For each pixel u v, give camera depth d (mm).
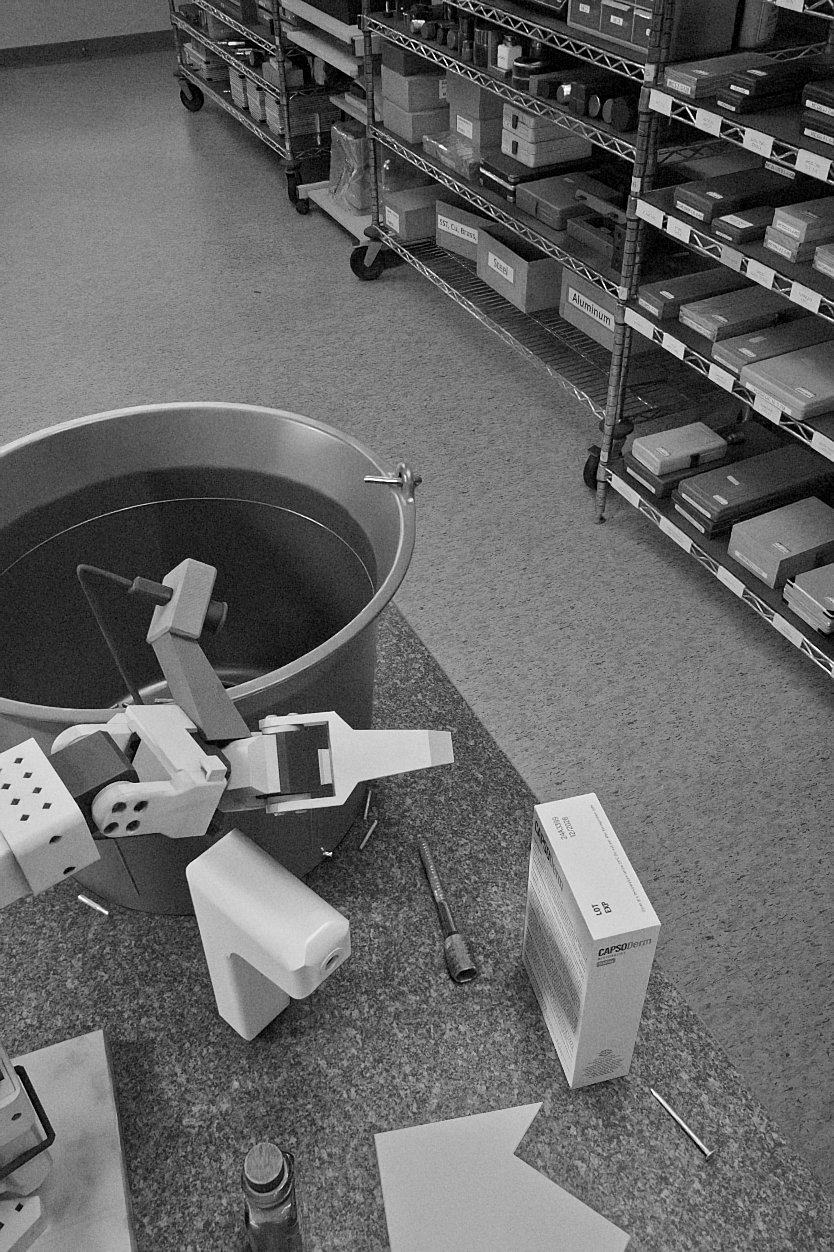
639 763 2064
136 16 6221
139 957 681
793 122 1831
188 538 801
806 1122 1546
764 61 2003
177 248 4089
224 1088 615
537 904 608
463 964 655
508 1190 570
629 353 2561
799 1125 1543
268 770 477
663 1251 548
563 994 587
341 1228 559
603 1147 586
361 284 3806
